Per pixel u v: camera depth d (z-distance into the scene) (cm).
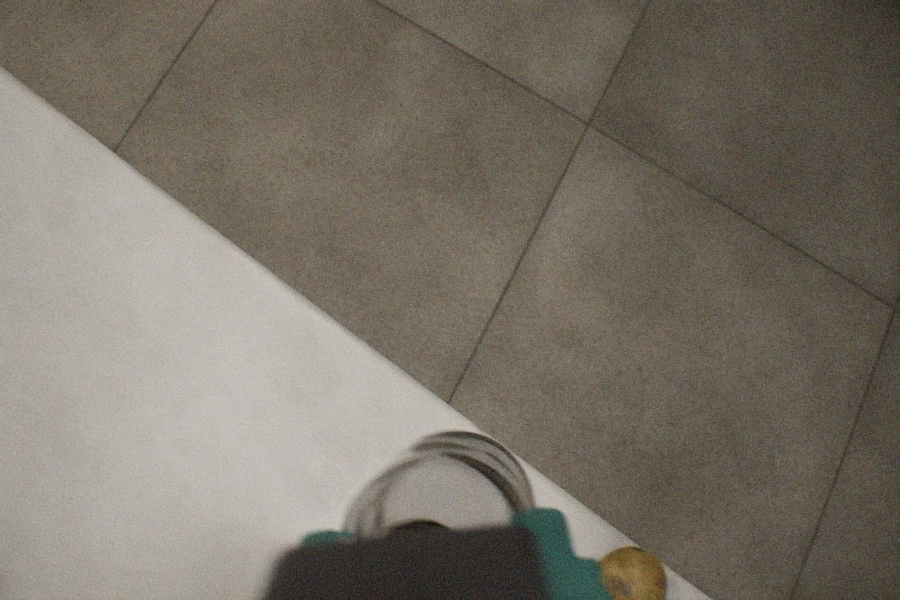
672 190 163.0
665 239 160.6
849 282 165.7
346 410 64.8
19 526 59.2
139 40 151.1
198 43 152.9
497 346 150.8
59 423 61.1
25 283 62.6
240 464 62.7
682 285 159.3
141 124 148.1
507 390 149.5
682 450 152.7
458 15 162.9
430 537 15.6
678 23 171.1
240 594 60.8
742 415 156.1
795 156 169.4
